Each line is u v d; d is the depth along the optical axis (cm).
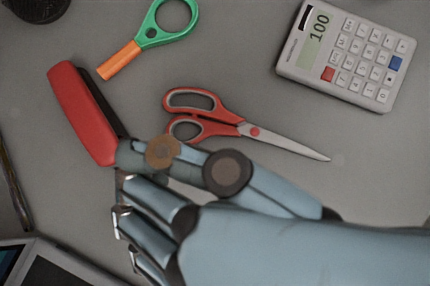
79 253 38.9
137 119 39.9
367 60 37.5
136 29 40.9
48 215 39.5
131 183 16.7
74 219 39.3
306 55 37.5
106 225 39.0
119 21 41.1
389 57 37.5
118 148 16.1
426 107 38.2
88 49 41.0
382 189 37.6
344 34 37.7
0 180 40.2
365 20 37.8
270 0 40.3
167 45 40.5
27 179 40.0
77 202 39.4
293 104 39.0
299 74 37.4
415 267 10.1
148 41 39.5
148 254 15.6
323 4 37.9
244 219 12.3
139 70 40.4
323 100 38.9
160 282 16.6
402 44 37.4
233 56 39.9
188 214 13.2
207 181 14.1
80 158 39.9
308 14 37.8
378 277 10.4
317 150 38.4
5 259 35.0
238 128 38.3
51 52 41.2
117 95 40.3
